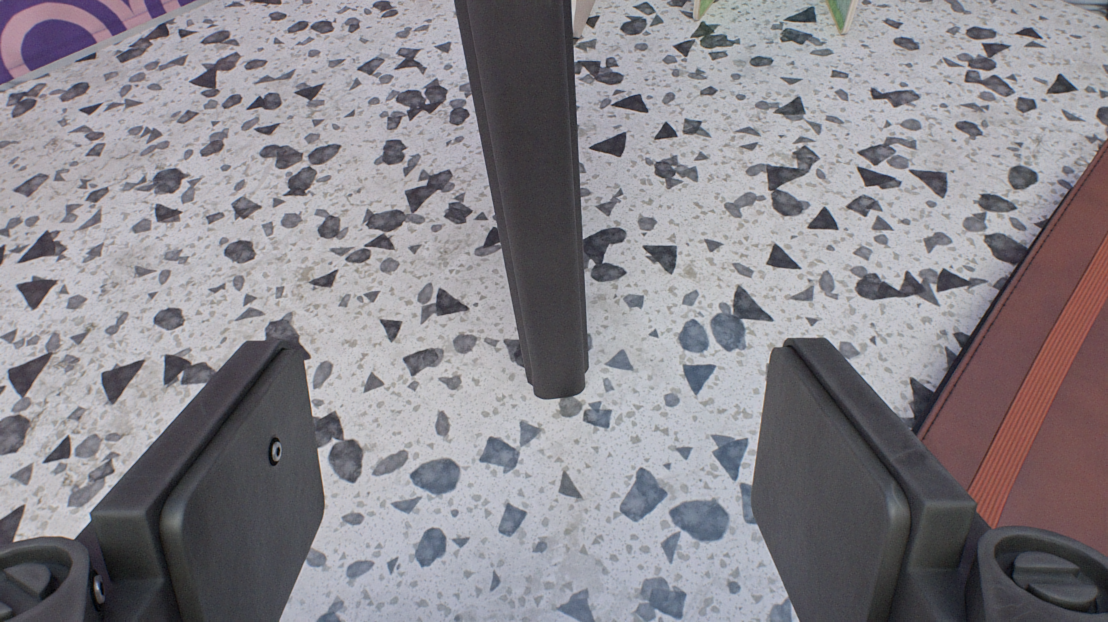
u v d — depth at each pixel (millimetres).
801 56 456
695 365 326
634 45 475
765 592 266
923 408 305
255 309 363
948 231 362
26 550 63
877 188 383
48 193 427
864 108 422
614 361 330
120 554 65
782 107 428
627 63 464
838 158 399
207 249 390
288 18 524
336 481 304
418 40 496
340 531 291
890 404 308
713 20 486
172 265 385
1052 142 395
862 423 78
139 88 485
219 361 345
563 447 306
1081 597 58
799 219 374
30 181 435
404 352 341
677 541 279
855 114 420
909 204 375
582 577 273
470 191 403
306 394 102
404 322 352
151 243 396
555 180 211
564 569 276
